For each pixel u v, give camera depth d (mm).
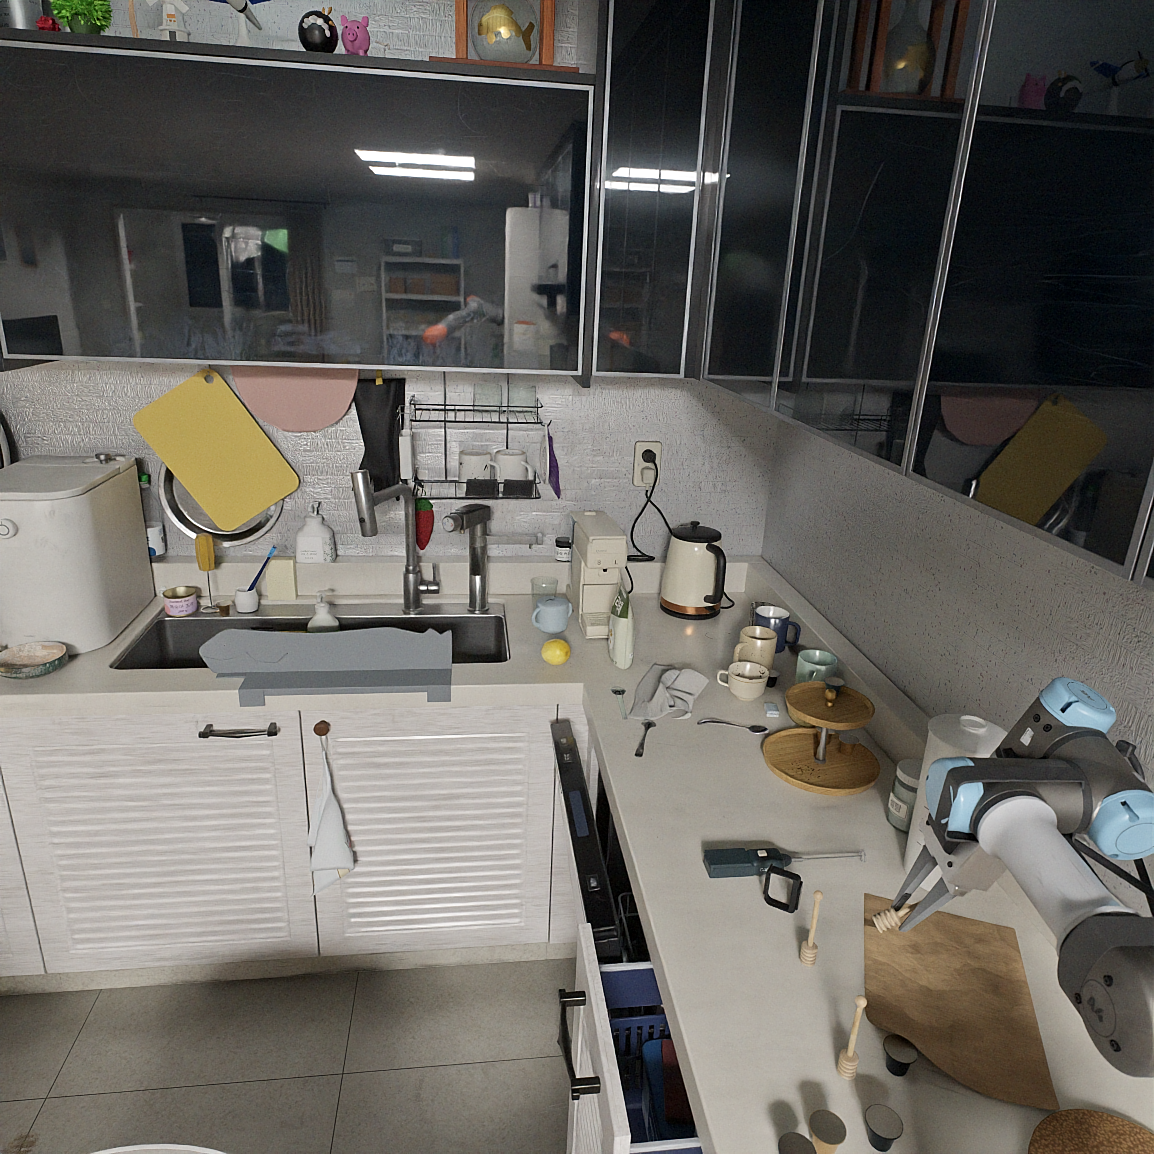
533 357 1788
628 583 2300
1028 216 745
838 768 1497
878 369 1017
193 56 1525
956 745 1126
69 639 1780
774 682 1797
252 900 1892
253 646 1740
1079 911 569
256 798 1804
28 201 1570
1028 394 746
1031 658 1245
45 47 1492
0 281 1610
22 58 1494
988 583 1347
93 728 1698
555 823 1923
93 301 1642
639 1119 1237
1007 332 774
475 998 2000
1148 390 614
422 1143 1662
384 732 1786
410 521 2066
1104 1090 916
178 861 1832
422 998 1994
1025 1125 873
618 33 1601
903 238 958
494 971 2080
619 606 1827
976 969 1071
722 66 1634
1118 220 642
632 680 1806
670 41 1617
